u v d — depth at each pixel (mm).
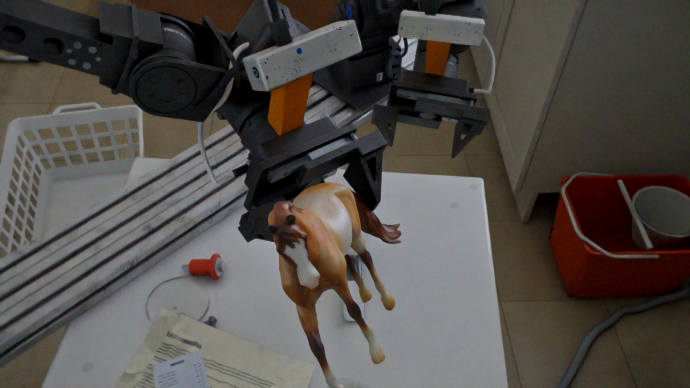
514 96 1934
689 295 1875
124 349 792
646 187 1799
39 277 821
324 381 769
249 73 462
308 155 540
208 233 917
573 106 1676
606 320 1786
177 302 839
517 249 1974
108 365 778
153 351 789
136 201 901
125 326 814
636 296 1868
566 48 1539
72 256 844
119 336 804
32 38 474
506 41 2006
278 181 555
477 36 673
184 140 2270
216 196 911
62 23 481
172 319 812
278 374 773
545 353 1738
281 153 528
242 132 569
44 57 487
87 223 873
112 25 493
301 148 537
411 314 833
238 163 957
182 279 863
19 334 763
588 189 1858
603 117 1711
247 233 544
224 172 944
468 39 676
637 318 1819
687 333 1790
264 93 566
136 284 856
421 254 899
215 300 842
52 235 858
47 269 826
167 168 946
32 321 771
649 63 1581
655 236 1719
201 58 567
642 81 1623
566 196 1776
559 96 1648
